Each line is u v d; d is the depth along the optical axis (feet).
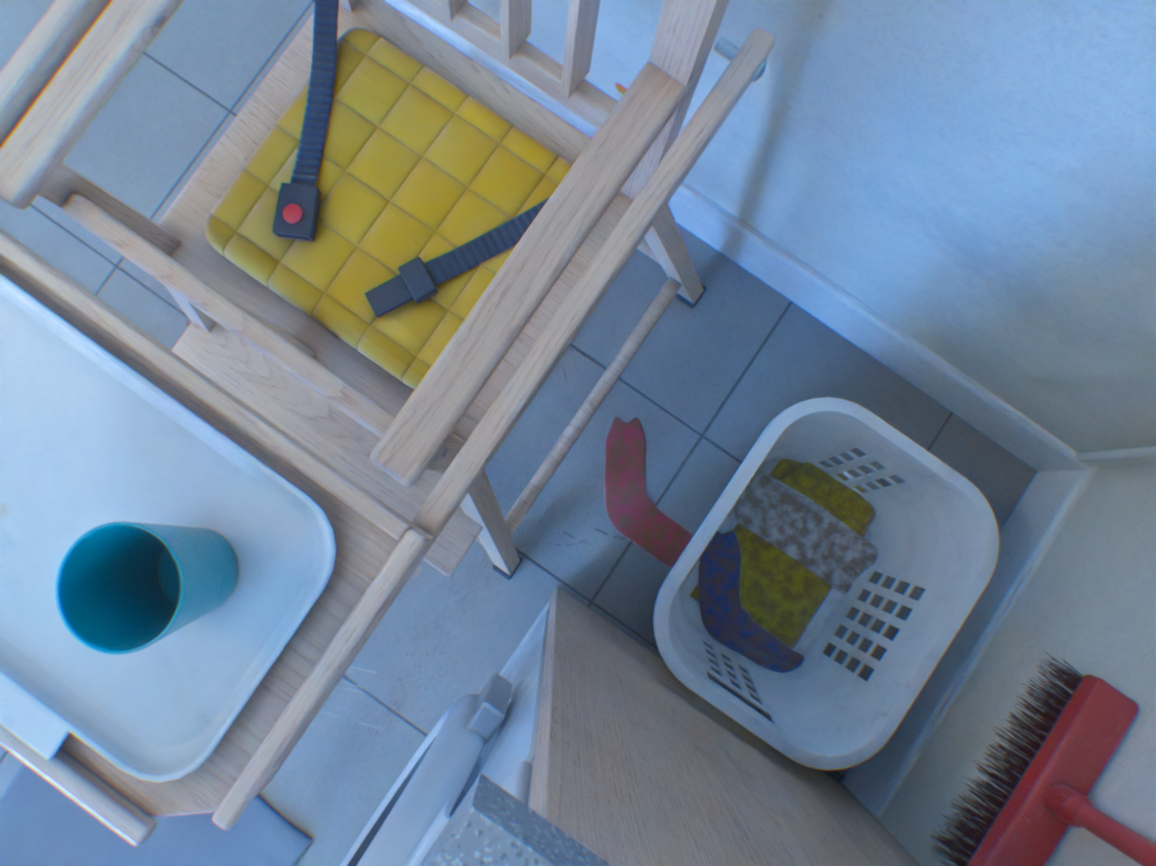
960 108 2.212
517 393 1.608
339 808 3.922
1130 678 2.740
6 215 4.115
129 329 1.538
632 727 2.090
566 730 1.658
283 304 2.236
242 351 2.933
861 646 3.999
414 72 2.189
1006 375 3.453
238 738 1.511
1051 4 1.747
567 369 4.083
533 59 2.003
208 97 4.168
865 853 2.561
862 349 4.096
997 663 3.476
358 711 3.956
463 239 2.153
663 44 1.590
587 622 3.449
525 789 1.451
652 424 4.068
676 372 4.087
